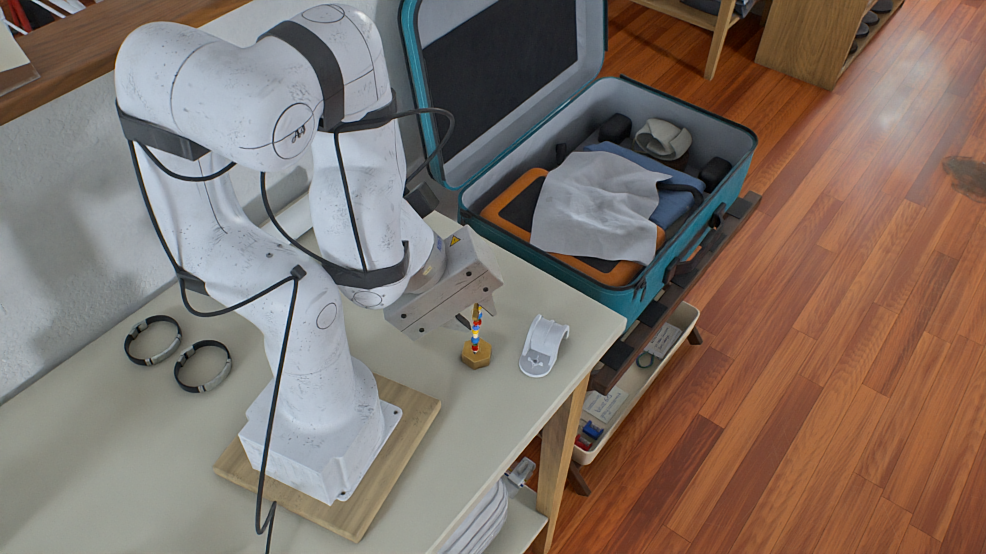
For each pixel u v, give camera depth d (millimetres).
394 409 915
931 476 1733
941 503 1689
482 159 1414
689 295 2081
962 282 2131
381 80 623
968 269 2165
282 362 641
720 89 2733
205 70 546
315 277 690
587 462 1635
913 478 1729
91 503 852
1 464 881
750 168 2443
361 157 659
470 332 1022
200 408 936
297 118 552
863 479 1725
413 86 1319
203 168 676
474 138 1406
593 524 1642
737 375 1908
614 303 1237
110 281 994
